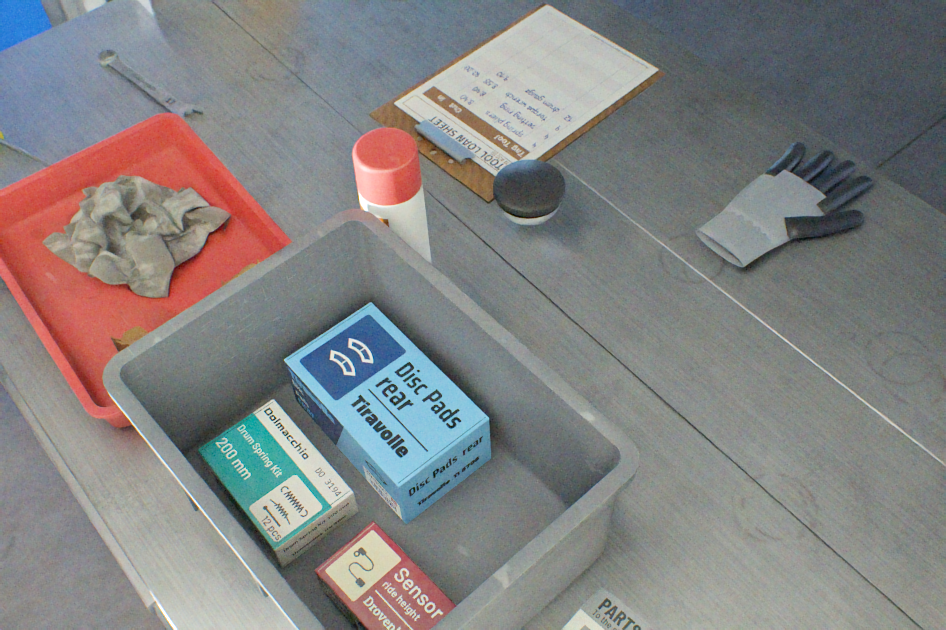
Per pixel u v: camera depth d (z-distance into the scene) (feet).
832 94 9.222
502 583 2.540
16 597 6.543
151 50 4.775
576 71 4.564
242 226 4.053
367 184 3.271
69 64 4.730
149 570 3.191
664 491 3.302
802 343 3.641
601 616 3.055
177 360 3.132
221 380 3.329
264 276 3.186
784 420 3.450
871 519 3.220
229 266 3.931
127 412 2.883
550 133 4.321
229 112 4.492
